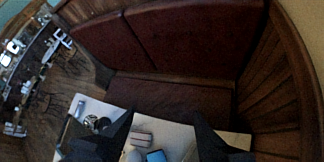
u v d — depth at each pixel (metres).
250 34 0.339
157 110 0.798
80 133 0.575
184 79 0.884
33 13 3.714
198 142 0.118
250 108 0.445
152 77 0.987
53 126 1.756
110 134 0.093
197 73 0.702
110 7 0.466
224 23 0.343
